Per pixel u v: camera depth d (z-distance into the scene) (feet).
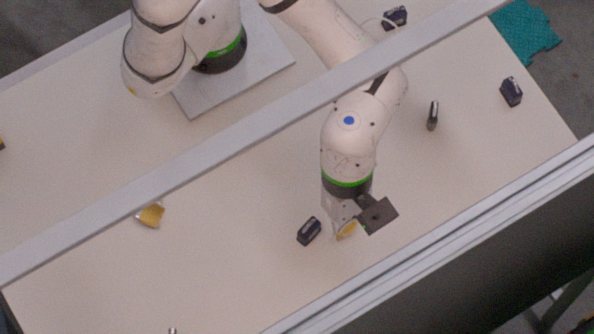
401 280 4.927
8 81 8.777
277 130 5.110
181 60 7.683
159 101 8.708
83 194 8.468
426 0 8.986
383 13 8.765
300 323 4.888
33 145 8.594
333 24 7.180
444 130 8.630
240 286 8.242
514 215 5.022
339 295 4.906
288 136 8.615
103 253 8.321
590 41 12.018
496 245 5.262
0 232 8.373
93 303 8.200
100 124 8.648
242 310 8.184
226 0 8.071
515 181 5.072
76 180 8.503
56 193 8.471
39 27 12.077
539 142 8.598
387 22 8.765
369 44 7.303
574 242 6.624
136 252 8.324
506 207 5.064
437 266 4.946
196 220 8.402
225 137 5.084
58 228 4.948
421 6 8.968
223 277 8.263
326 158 7.344
